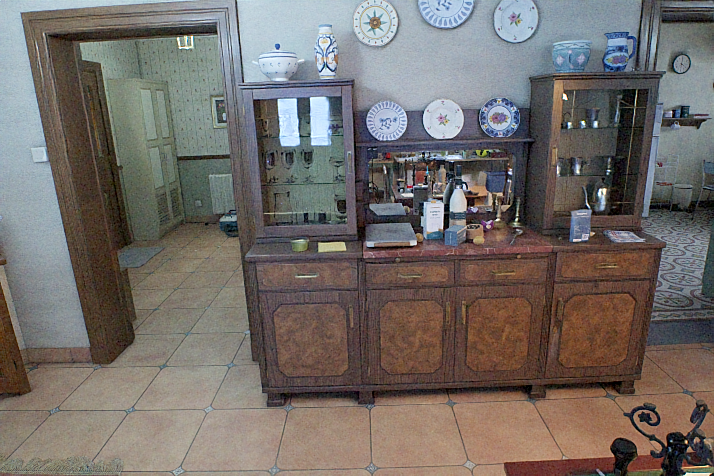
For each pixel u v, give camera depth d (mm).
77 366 2903
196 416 2392
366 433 2230
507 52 2417
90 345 2895
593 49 2411
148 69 6127
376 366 2378
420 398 2487
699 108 6266
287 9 2358
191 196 6628
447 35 2394
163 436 2244
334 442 2175
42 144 2552
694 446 682
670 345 2907
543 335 2329
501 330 2314
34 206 2655
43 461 2073
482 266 2217
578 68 2219
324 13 2364
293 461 2062
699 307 3423
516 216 2556
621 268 2221
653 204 6654
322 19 2372
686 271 4161
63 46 2524
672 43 6024
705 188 5769
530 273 2228
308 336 2322
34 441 2214
